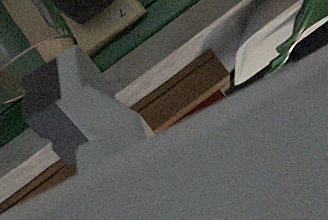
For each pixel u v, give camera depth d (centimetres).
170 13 52.0
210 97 59.1
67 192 10.0
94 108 12.3
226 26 53.9
